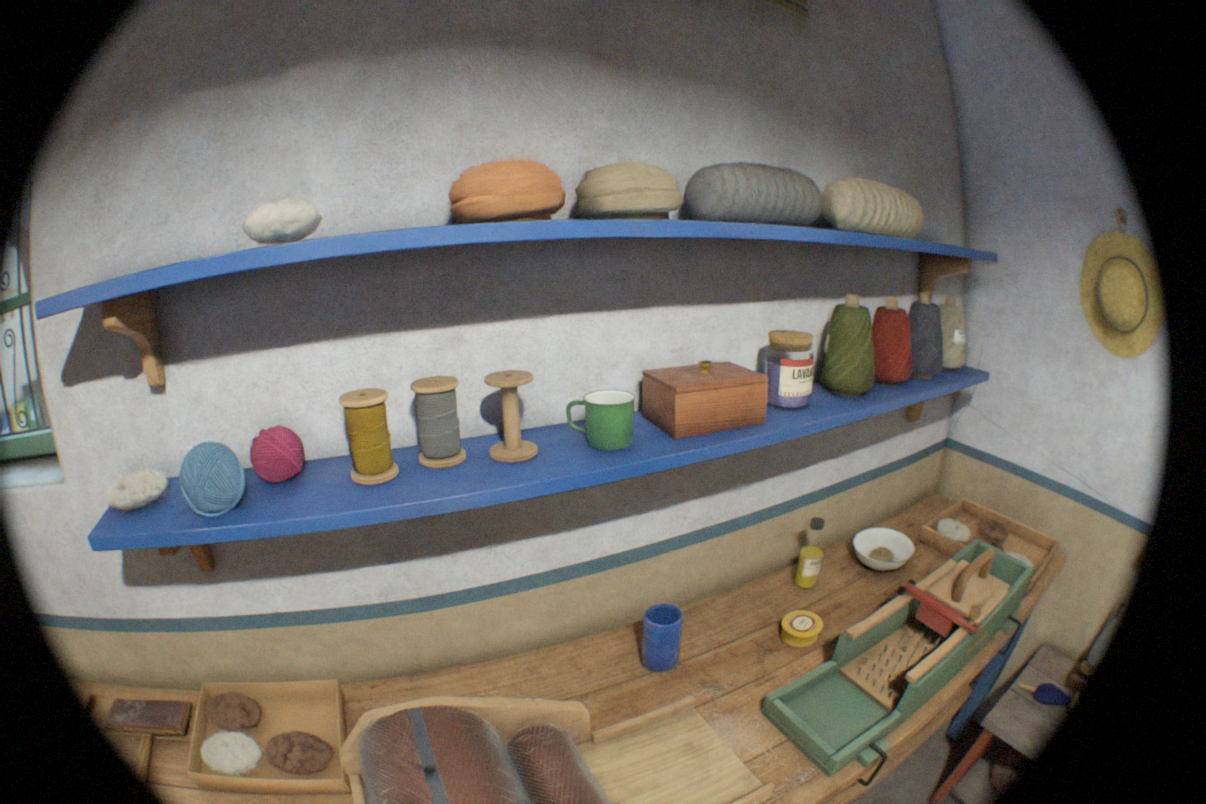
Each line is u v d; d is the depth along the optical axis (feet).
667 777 2.058
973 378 3.586
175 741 1.879
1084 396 3.088
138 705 1.939
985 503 4.290
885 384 3.458
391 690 2.781
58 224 1.612
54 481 1.883
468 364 2.724
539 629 3.292
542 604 3.251
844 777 1.919
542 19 2.398
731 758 2.126
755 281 3.279
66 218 1.632
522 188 2.058
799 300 3.458
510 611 3.175
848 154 3.369
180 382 2.150
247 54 1.871
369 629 2.842
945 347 3.711
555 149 2.622
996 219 3.789
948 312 3.672
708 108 2.881
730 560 3.787
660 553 3.503
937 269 3.747
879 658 2.630
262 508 1.967
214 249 2.087
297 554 2.581
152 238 1.923
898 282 3.862
